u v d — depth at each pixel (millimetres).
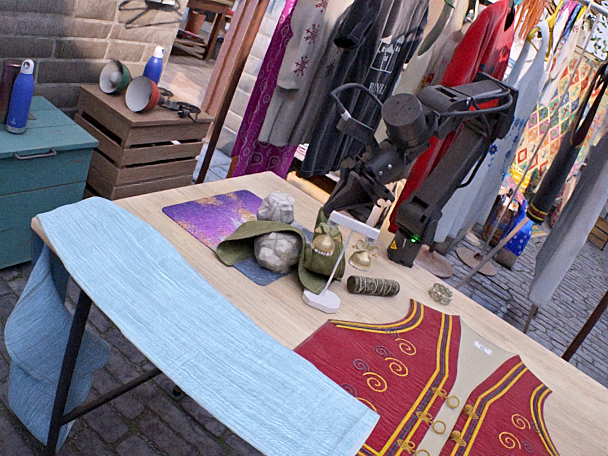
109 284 625
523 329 2802
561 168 1078
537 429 688
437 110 794
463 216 1287
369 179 790
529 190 6108
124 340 1552
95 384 1338
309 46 1341
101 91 1888
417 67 1208
